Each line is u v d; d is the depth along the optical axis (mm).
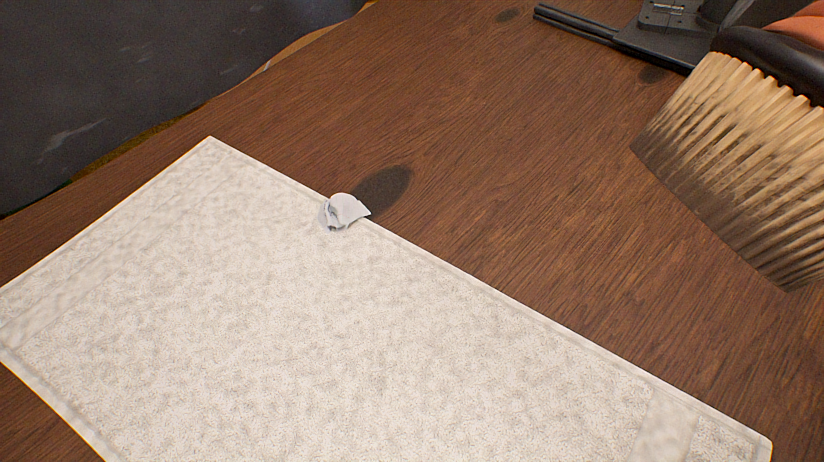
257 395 408
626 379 397
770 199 104
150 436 395
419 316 442
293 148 597
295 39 740
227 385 416
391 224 514
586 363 406
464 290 455
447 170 557
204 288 476
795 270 110
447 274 467
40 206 563
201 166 582
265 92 669
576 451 367
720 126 109
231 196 549
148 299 473
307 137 608
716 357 407
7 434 411
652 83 626
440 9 771
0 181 538
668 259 466
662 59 641
